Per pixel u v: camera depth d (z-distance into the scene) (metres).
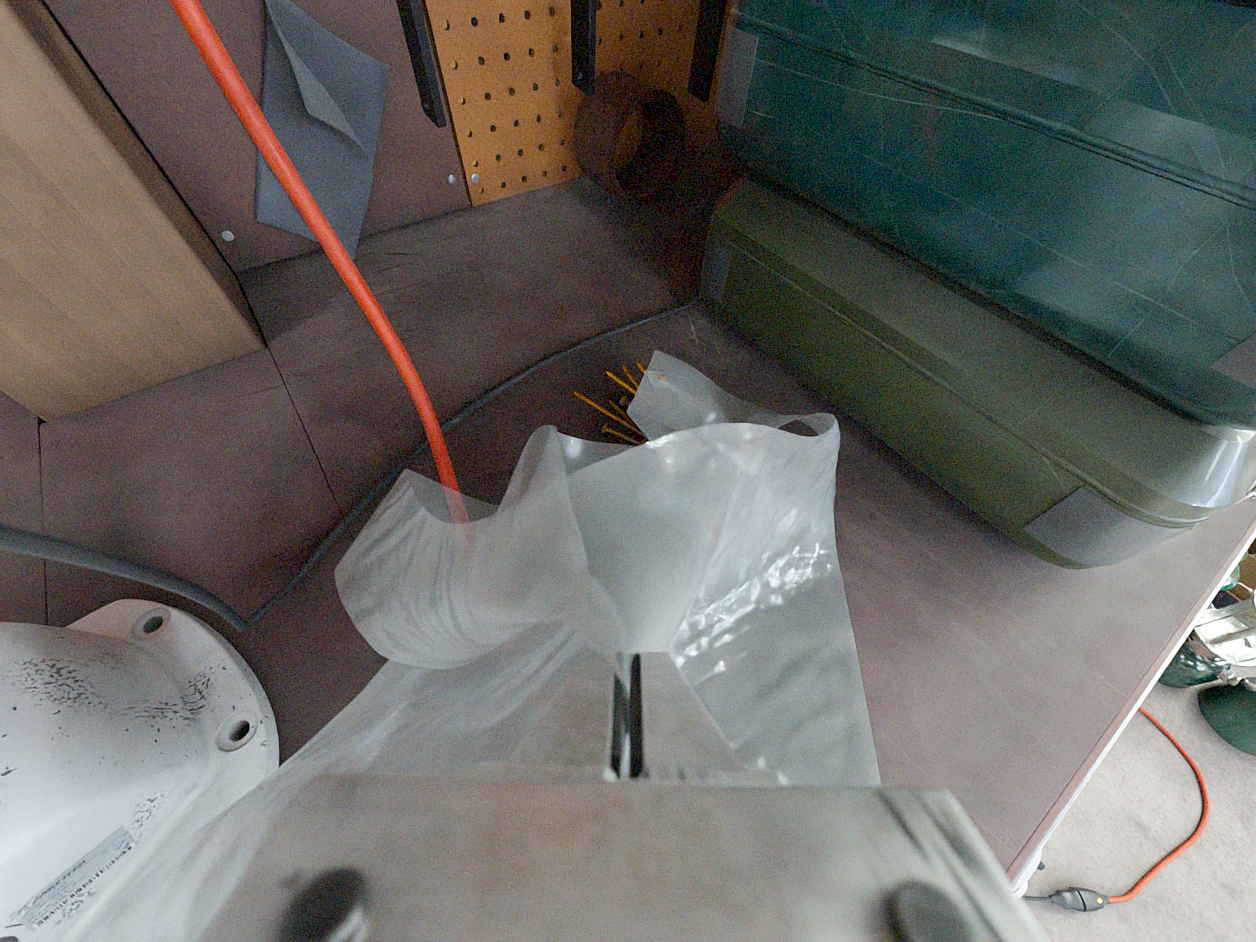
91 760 0.163
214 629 0.244
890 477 0.317
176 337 0.333
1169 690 1.145
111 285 0.295
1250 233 0.149
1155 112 0.153
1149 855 0.960
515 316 0.401
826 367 0.316
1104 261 0.179
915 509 0.303
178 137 0.348
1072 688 0.243
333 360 0.364
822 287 0.289
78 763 0.160
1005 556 0.285
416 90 0.410
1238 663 1.025
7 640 0.180
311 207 0.208
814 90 0.235
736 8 0.250
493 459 0.315
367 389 0.348
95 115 0.256
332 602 0.257
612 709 0.087
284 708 0.227
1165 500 0.206
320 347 0.372
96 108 0.267
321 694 0.230
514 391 0.351
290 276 0.424
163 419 0.325
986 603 0.268
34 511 0.282
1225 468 0.197
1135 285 0.175
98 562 0.109
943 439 0.273
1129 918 0.903
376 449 0.317
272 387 0.346
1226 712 1.073
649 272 0.445
